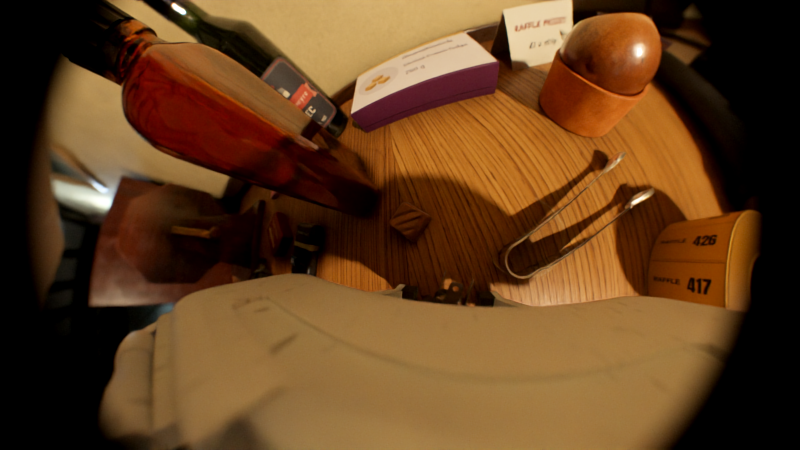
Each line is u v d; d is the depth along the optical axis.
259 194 0.359
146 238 0.088
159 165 0.202
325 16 0.106
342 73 0.199
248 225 0.266
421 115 0.150
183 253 0.143
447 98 0.130
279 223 0.207
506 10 0.059
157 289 0.190
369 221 0.149
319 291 0.060
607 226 0.054
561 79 0.055
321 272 0.166
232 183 0.436
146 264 0.081
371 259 0.138
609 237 0.052
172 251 0.125
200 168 0.301
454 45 0.107
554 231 0.076
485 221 0.102
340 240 0.161
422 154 0.138
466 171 0.116
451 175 0.121
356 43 0.152
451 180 0.120
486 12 0.099
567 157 0.076
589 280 0.055
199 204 0.184
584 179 0.068
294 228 0.214
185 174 0.292
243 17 0.068
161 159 0.191
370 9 0.107
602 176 0.059
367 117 0.155
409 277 0.119
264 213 0.301
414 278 0.116
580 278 0.059
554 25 0.053
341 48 0.156
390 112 0.150
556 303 0.064
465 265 0.101
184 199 0.156
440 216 0.118
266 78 0.097
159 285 0.200
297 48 0.138
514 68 0.105
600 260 0.053
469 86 0.111
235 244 0.231
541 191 0.085
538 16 0.053
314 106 0.154
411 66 0.126
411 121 0.154
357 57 0.175
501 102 0.110
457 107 0.131
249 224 0.269
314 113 0.160
